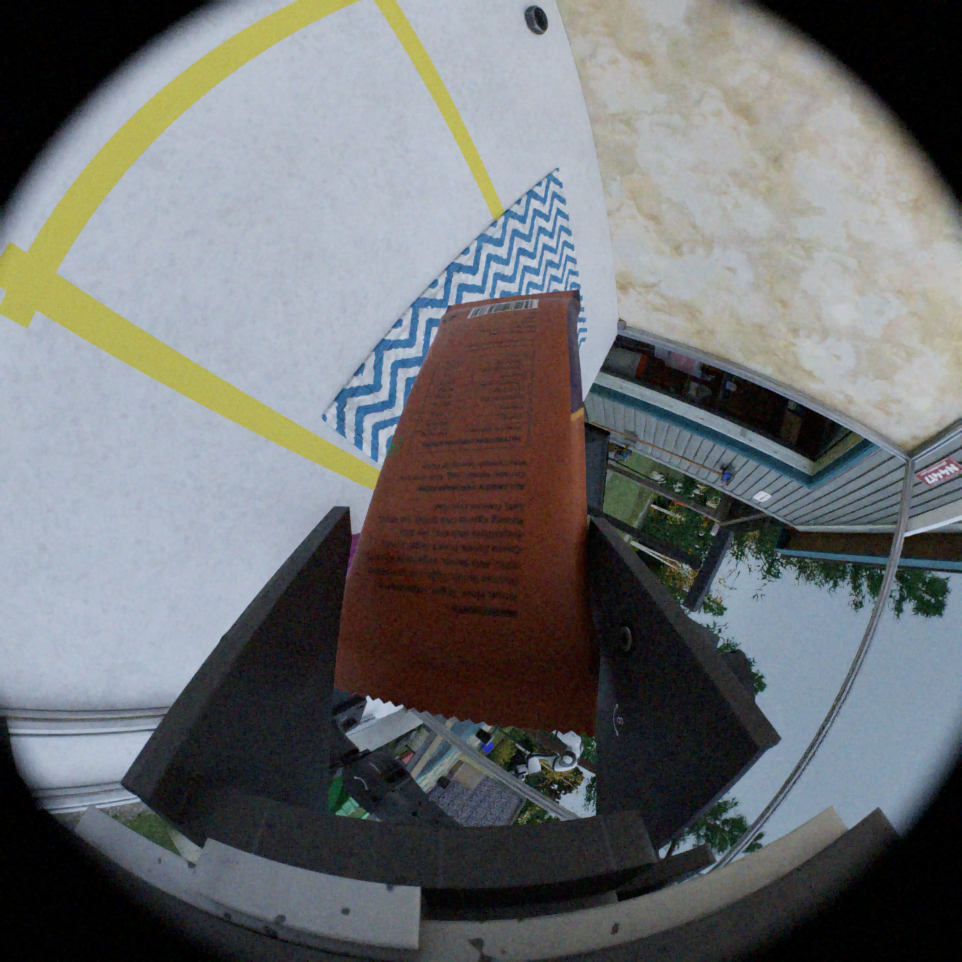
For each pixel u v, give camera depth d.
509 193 0.326
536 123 0.292
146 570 0.187
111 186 0.080
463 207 0.290
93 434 0.132
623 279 0.674
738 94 0.200
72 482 0.126
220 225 0.145
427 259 0.292
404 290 0.290
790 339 0.515
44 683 0.110
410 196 0.241
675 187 0.398
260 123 0.123
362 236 0.230
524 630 0.079
